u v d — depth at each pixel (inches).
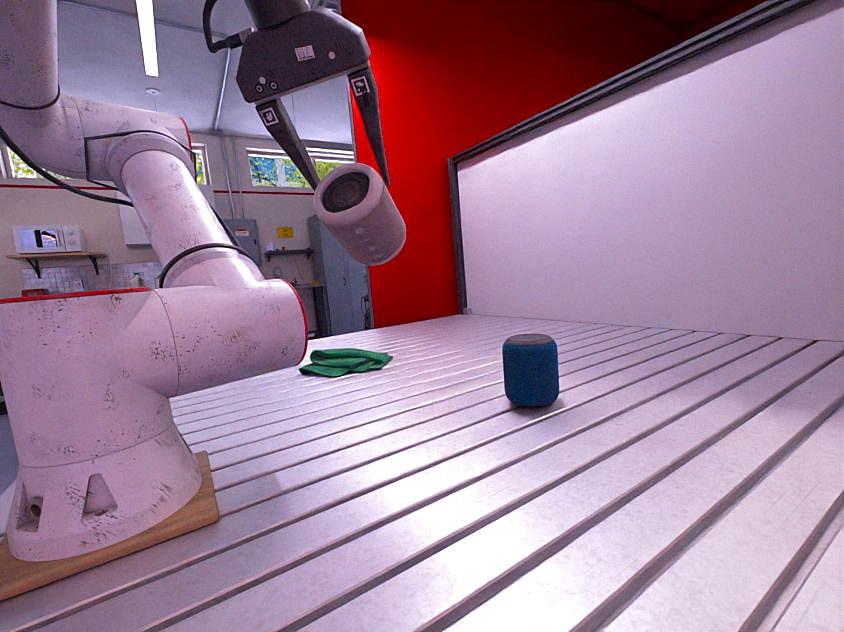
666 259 39.72
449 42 65.93
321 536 12.78
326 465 17.61
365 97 15.29
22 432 12.49
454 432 19.89
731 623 8.63
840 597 9.02
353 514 13.81
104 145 22.29
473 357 35.67
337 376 32.80
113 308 13.22
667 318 40.45
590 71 86.11
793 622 8.53
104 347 12.99
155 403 14.54
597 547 11.22
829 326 30.40
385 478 16.04
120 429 13.35
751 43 31.92
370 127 16.14
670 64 36.61
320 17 13.38
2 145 149.80
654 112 38.75
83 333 12.59
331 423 22.63
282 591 10.66
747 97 32.61
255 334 16.58
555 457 16.49
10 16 14.94
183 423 25.03
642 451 16.34
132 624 10.02
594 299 47.23
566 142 47.44
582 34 83.96
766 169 32.23
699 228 36.88
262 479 16.86
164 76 136.98
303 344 18.42
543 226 52.09
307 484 16.35
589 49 85.49
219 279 17.11
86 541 12.43
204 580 11.32
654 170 39.50
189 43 122.71
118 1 103.91
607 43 88.73
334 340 52.56
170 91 146.02
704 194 36.16
